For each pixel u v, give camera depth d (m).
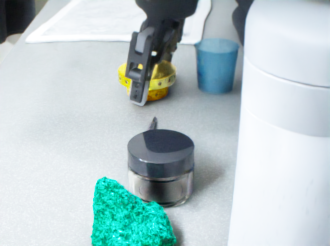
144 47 0.549
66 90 0.690
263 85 0.277
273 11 0.266
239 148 0.328
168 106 0.624
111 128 0.589
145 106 0.629
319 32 0.243
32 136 0.591
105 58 0.779
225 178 0.487
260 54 0.271
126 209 0.399
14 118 0.634
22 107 0.658
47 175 0.519
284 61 0.257
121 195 0.400
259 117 0.290
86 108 0.639
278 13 0.263
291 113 0.269
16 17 1.377
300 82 0.257
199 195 0.468
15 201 0.487
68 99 0.666
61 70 0.753
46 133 0.594
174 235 0.426
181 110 0.613
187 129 0.573
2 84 0.730
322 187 0.286
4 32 1.325
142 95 0.615
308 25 0.248
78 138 0.577
